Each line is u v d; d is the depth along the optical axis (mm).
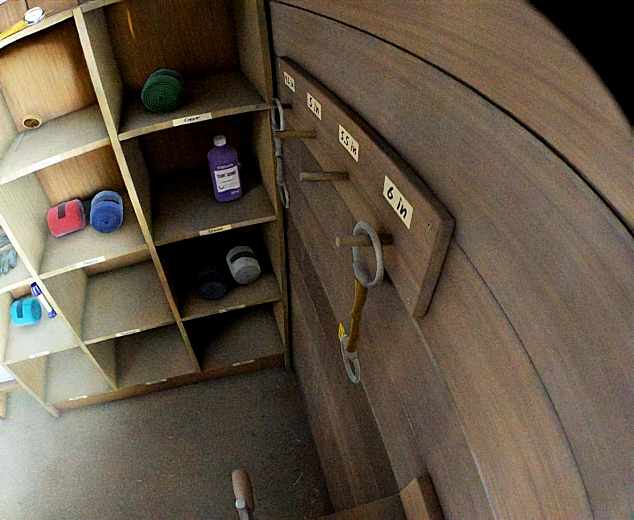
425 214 320
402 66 288
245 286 1369
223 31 861
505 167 214
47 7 663
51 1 652
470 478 353
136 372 1617
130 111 856
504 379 277
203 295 1321
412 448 519
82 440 1608
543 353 222
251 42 733
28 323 1353
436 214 304
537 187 188
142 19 780
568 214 167
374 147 379
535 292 220
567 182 158
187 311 1333
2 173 783
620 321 141
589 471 172
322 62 469
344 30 362
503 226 239
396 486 608
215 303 1340
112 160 1134
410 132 327
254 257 1333
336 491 1217
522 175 199
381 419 644
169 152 1161
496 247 255
